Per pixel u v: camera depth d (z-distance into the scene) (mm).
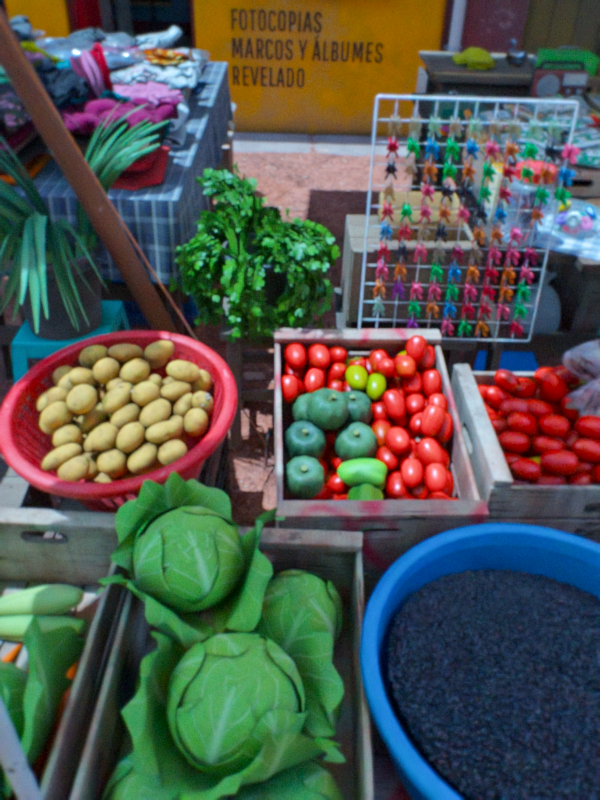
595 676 1228
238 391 2184
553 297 2886
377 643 1266
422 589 1416
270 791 1096
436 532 1558
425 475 1639
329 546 1433
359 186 4305
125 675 1321
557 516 1606
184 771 1107
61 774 1124
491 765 1097
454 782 1089
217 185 2036
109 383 1602
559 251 1967
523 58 3578
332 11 4665
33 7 4643
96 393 1548
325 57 4830
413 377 1856
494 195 2072
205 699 1045
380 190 4271
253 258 1872
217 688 1050
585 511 1599
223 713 1031
